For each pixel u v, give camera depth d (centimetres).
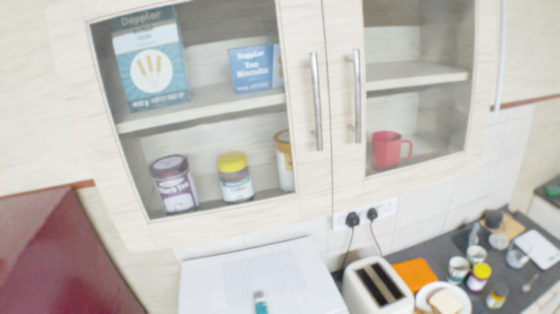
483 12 47.5
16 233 47.0
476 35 49.8
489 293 80.8
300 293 71.9
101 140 42.6
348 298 85.1
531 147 113.2
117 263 86.8
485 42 50.5
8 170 65.3
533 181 126.5
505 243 98.7
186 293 74.7
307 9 41.5
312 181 54.4
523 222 108.7
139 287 93.1
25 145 64.3
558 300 106.7
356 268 86.5
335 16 42.8
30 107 60.9
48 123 64.0
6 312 31.2
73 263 58.9
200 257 91.4
